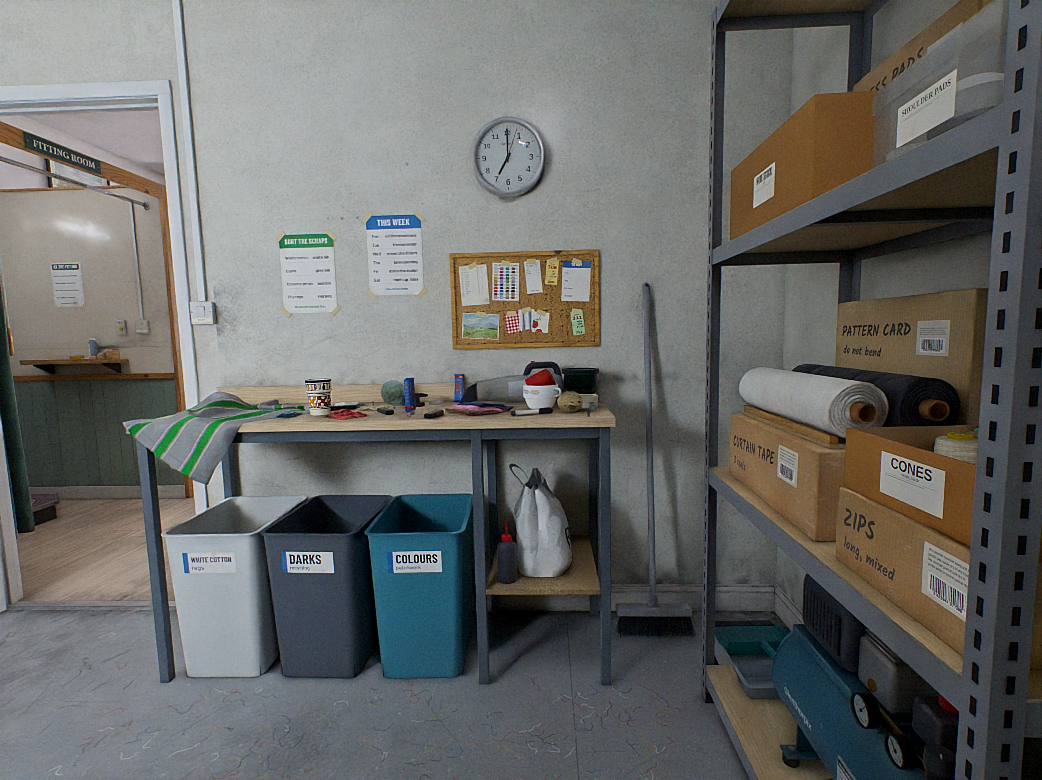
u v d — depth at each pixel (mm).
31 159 4072
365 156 1984
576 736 1469
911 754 809
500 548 1685
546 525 1716
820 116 963
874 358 1253
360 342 2060
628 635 1952
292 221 2021
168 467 3774
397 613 1697
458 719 1544
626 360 2024
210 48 1965
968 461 704
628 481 2074
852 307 1338
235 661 1748
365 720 1549
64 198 3604
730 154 1929
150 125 4230
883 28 1386
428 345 2050
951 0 1157
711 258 1452
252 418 1685
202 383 2104
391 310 2041
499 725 1517
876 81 1232
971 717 583
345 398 2068
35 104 2030
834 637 1068
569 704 1596
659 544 2096
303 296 2048
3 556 2268
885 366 1213
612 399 2043
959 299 994
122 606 2253
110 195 3279
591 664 1786
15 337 3723
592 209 1970
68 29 1980
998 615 548
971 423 980
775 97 1902
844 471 966
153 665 1837
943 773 761
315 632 1721
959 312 995
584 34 1906
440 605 1692
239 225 2031
